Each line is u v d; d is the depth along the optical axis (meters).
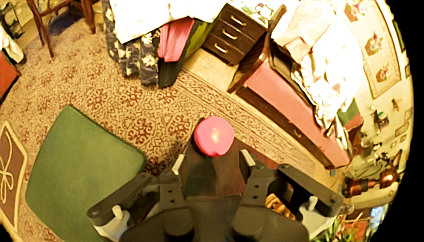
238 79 0.931
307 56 0.524
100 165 0.299
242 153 0.117
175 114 0.886
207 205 0.058
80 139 0.306
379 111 0.549
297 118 0.883
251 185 0.060
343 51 0.350
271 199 0.168
